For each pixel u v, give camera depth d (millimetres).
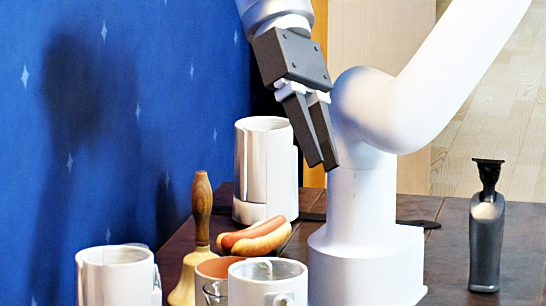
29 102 1729
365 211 1825
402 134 1718
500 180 4242
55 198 1828
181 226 2160
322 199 2299
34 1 1725
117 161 2050
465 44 1717
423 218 2219
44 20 1759
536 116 4950
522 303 1895
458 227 2181
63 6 1817
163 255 2040
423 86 1711
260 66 1678
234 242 1995
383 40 2944
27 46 1713
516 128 4796
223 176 2607
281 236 2055
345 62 2711
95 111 1952
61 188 1846
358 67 1826
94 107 1947
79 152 1902
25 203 1734
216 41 2510
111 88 2008
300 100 1659
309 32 1716
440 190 4140
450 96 1724
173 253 2049
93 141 1951
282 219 2085
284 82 1660
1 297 1678
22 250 1733
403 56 3103
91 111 1937
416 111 1713
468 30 1717
